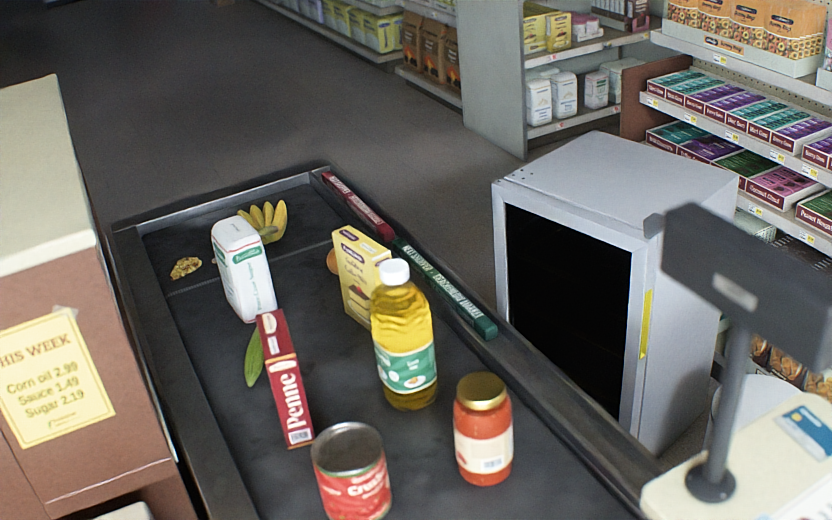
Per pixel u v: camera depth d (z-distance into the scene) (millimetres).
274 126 4873
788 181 2112
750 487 804
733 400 734
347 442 1082
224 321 1570
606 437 1191
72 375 1050
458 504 1108
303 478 1181
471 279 3158
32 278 963
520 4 3608
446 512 1097
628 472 1119
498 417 1066
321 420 1292
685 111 2282
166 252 1844
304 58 6118
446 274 1602
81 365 1050
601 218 1787
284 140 4651
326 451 1070
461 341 1440
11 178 1157
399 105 4960
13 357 996
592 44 4006
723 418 749
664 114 2545
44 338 1006
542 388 1301
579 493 1099
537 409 1257
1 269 933
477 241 3410
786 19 1888
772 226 2261
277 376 1160
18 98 1547
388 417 1283
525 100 3873
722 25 2100
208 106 5366
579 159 2068
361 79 5497
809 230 1968
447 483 1145
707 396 2423
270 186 2061
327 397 1341
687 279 723
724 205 1905
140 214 1981
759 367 2211
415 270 1644
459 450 1120
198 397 1331
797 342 611
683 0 2206
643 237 1697
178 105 5470
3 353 986
